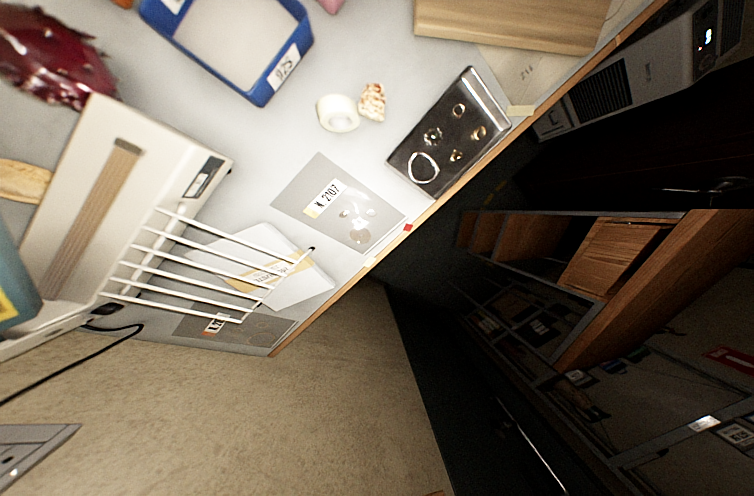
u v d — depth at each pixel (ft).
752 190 1.895
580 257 1.988
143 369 0.953
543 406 3.314
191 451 0.807
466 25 0.637
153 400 0.878
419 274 4.958
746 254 1.692
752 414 2.144
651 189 2.289
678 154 1.965
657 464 2.756
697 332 3.289
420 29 0.627
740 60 2.100
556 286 2.262
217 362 1.162
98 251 0.596
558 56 0.782
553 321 4.831
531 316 4.532
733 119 1.713
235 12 0.533
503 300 5.504
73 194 0.515
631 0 0.740
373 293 3.724
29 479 0.589
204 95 0.613
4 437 0.578
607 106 2.577
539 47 0.733
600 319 1.865
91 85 0.483
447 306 5.956
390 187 0.905
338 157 0.790
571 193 3.364
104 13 0.497
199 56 0.559
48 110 0.557
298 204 0.849
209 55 0.562
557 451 2.451
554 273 5.823
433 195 0.964
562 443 2.514
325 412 1.245
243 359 1.261
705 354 3.088
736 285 3.339
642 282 1.564
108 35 0.515
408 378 2.008
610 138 2.682
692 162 1.960
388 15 0.614
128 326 0.955
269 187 0.790
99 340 0.960
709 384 2.894
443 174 0.919
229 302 1.030
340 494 0.938
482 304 5.790
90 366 0.866
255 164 0.738
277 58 0.549
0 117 0.544
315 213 0.878
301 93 0.663
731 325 3.106
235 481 0.800
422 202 0.984
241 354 1.283
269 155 0.734
